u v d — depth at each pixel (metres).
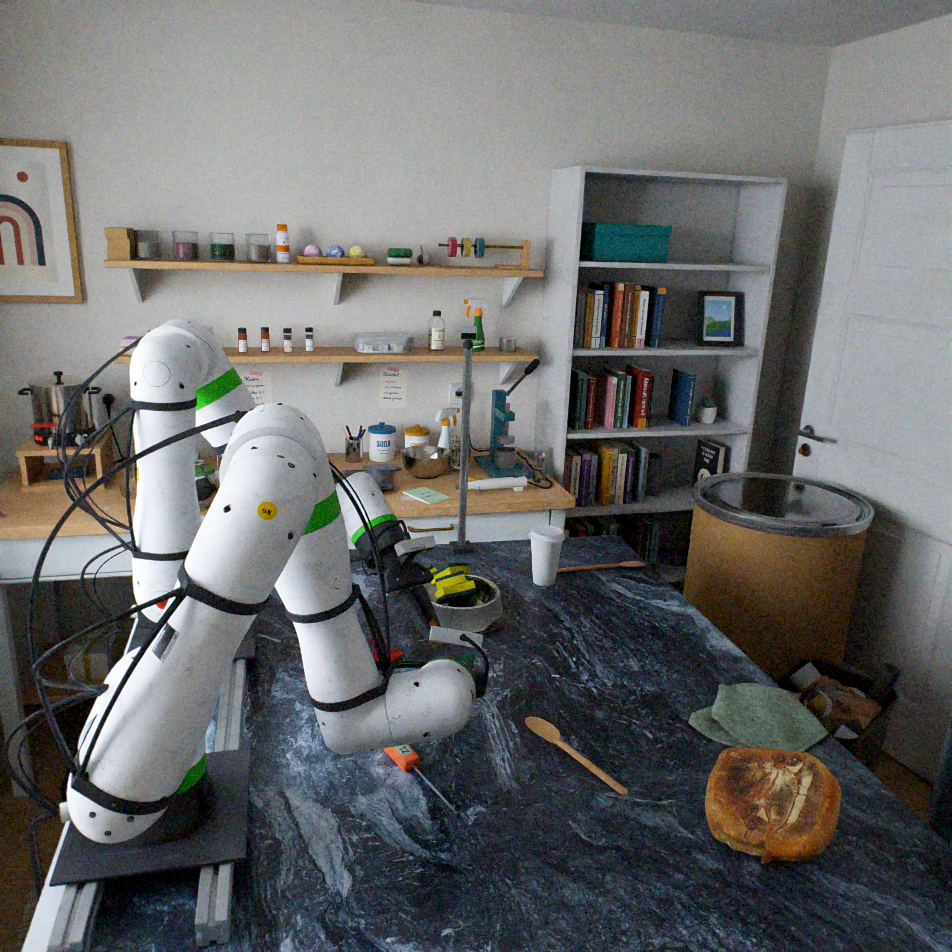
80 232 2.674
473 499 2.634
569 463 3.137
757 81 3.106
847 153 2.809
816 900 1.153
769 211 3.017
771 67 3.104
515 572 2.200
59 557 2.342
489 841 1.239
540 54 2.876
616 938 1.079
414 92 2.807
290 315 2.922
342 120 2.775
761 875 1.194
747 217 3.153
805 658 2.537
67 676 2.718
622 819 1.296
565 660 1.764
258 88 2.682
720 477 2.985
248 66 2.655
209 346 1.494
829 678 2.522
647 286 3.083
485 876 1.172
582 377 3.029
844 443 2.946
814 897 1.158
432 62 2.794
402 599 1.600
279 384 2.984
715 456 3.304
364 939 1.062
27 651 3.039
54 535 0.978
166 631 0.909
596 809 1.316
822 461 3.030
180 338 1.410
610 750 1.466
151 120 2.631
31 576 2.338
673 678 1.710
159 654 0.909
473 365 3.152
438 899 1.129
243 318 2.884
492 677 1.687
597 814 1.305
